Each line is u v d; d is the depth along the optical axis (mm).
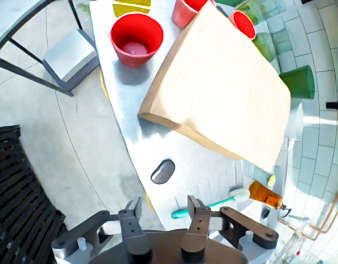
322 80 284
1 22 115
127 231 64
